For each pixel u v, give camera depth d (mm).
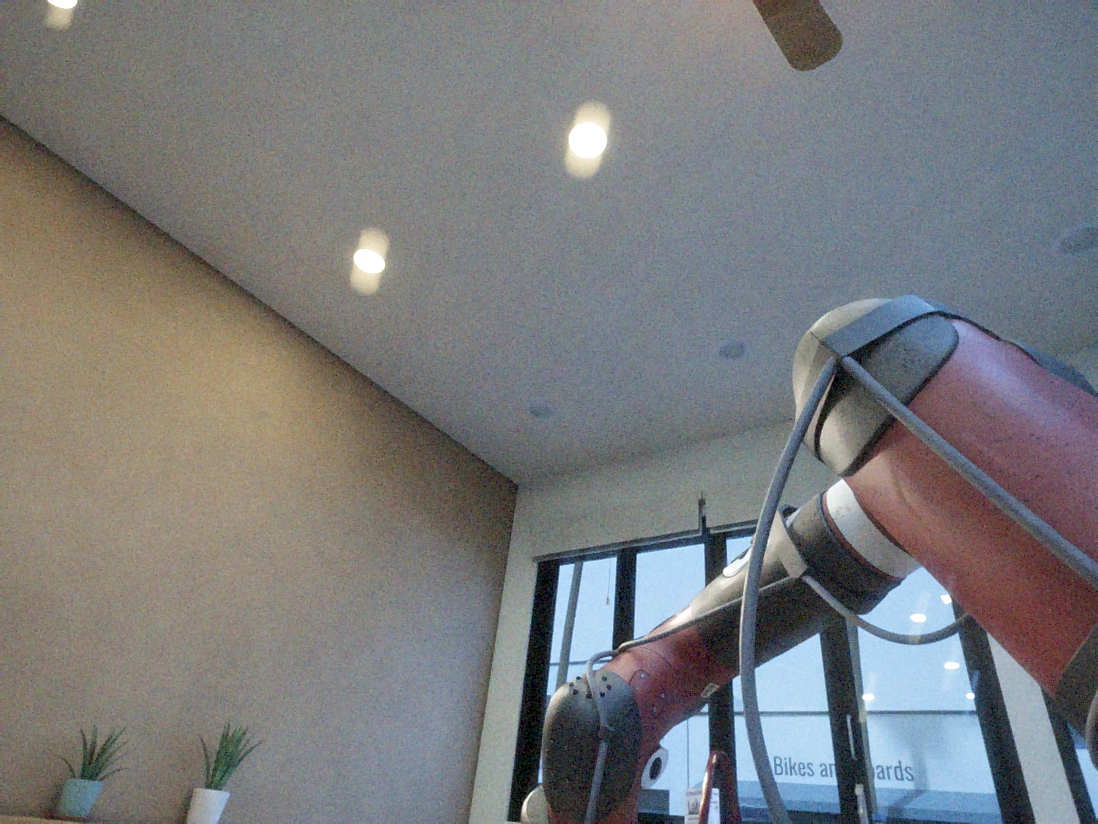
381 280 3053
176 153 2586
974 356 315
